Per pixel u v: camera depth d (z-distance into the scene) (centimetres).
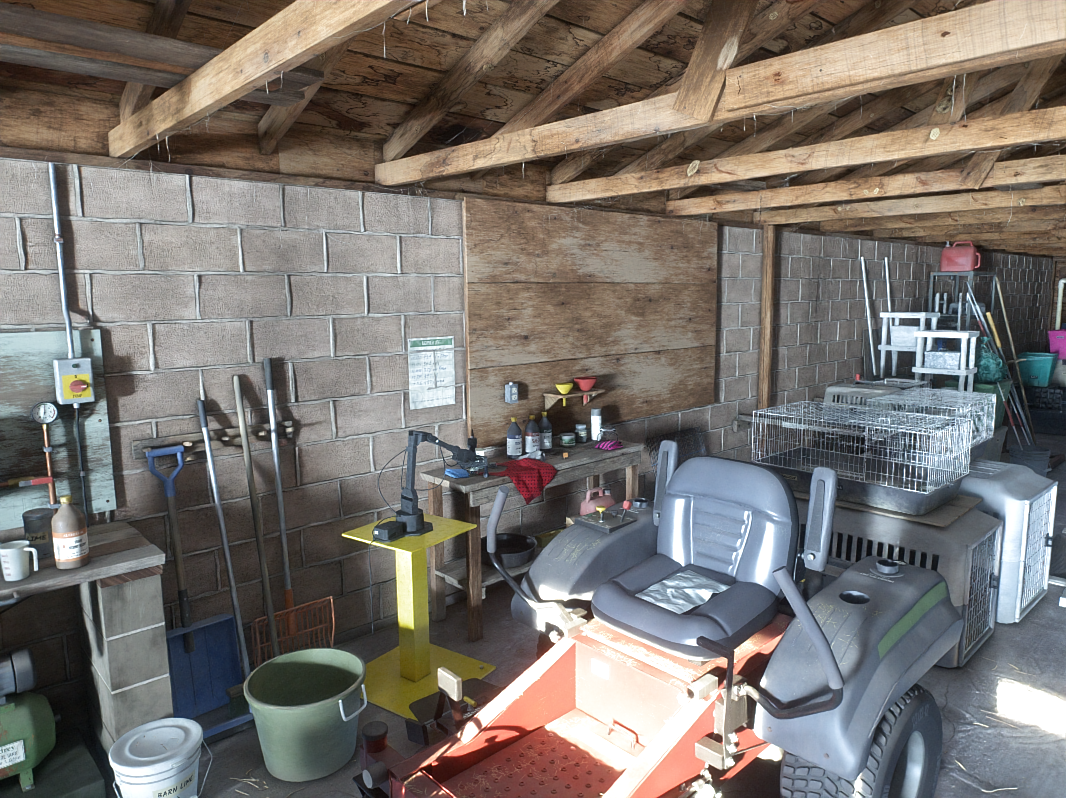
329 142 355.1
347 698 269.7
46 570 241.9
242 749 287.1
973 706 310.6
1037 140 266.0
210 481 320.6
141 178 290.9
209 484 320.6
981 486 387.2
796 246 652.1
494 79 344.9
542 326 441.2
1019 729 293.7
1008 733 291.2
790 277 649.9
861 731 190.3
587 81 342.4
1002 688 324.2
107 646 251.3
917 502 345.8
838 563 287.7
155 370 300.8
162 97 236.8
